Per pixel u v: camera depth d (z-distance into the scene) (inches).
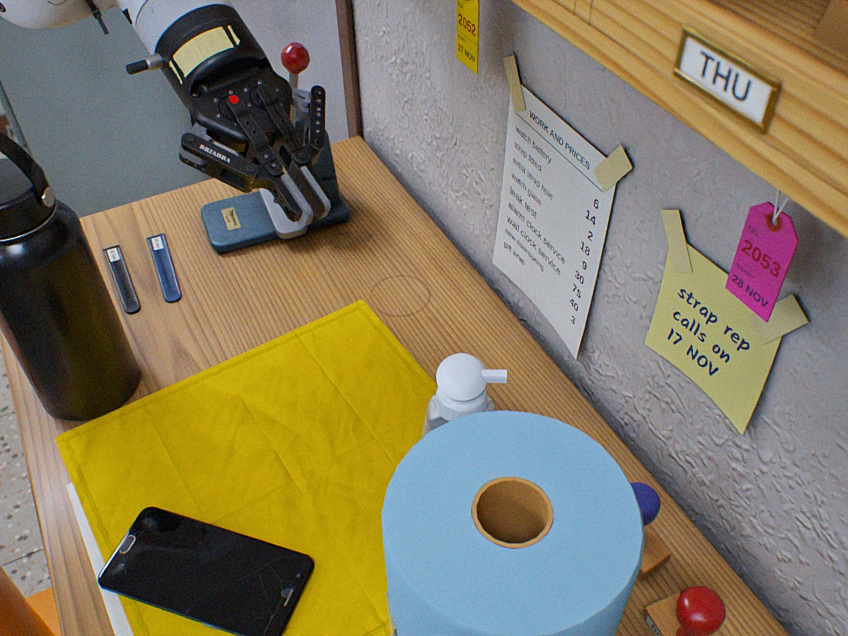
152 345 31.74
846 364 18.45
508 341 31.51
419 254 35.24
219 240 35.25
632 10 13.42
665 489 27.52
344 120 93.34
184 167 89.32
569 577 16.15
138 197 88.99
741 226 19.94
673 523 25.81
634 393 27.18
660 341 24.40
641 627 23.47
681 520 25.88
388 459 27.67
